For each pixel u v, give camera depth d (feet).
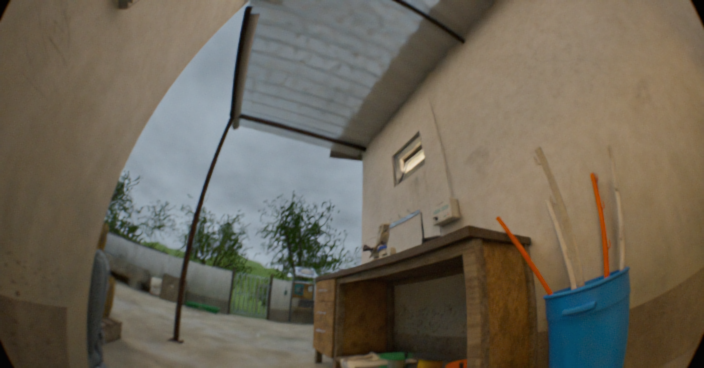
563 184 2.850
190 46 3.123
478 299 2.199
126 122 2.031
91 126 1.335
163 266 15.038
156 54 2.180
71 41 0.633
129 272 12.012
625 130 1.770
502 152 4.238
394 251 4.532
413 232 6.395
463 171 5.205
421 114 7.372
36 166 0.600
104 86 1.364
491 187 4.347
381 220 8.158
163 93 2.838
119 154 2.033
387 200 8.125
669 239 0.818
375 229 8.378
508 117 4.198
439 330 4.431
